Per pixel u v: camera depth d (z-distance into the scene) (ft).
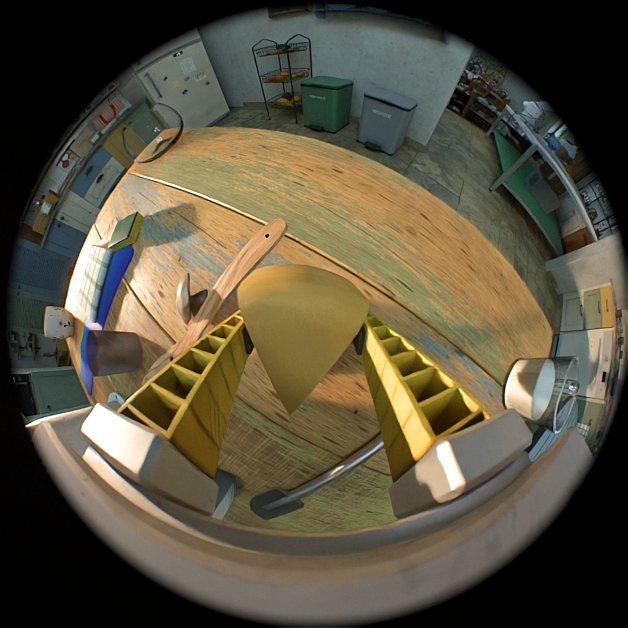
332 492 0.595
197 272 0.694
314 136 3.643
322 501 0.589
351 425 0.628
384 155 3.537
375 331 0.237
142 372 0.658
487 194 3.433
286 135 0.763
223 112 3.666
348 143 3.592
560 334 2.584
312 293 0.237
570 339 2.062
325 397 0.641
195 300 0.614
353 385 0.642
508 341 0.634
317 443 0.624
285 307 0.234
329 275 0.309
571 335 2.048
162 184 0.767
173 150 0.808
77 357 0.666
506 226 3.329
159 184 0.769
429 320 0.655
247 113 3.933
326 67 1.901
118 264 0.710
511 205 3.410
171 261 0.704
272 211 0.708
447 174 3.483
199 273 0.693
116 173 2.260
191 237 0.711
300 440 0.627
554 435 0.635
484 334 0.642
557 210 2.986
